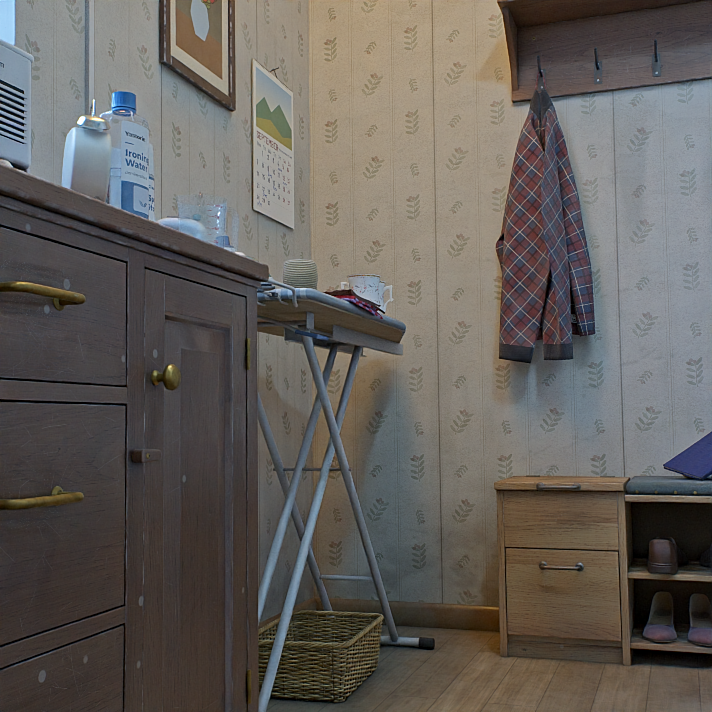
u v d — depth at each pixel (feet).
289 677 6.960
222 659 4.718
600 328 9.131
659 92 9.101
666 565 7.795
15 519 3.263
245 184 8.631
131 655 3.906
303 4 10.170
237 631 4.835
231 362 4.879
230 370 4.870
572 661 8.037
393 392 9.737
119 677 3.826
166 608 4.229
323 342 8.508
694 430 8.809
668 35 9.052
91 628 3.653
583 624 8.009
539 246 9.073
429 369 9.633
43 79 5.906
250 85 8.810
